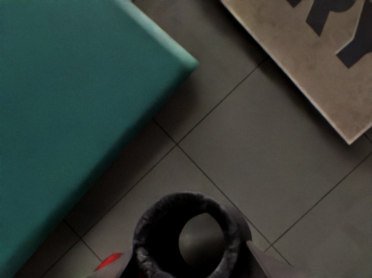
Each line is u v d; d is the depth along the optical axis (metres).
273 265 0.236
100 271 0.228
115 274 0.224
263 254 0.254
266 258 0.247
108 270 0.230
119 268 0.233
